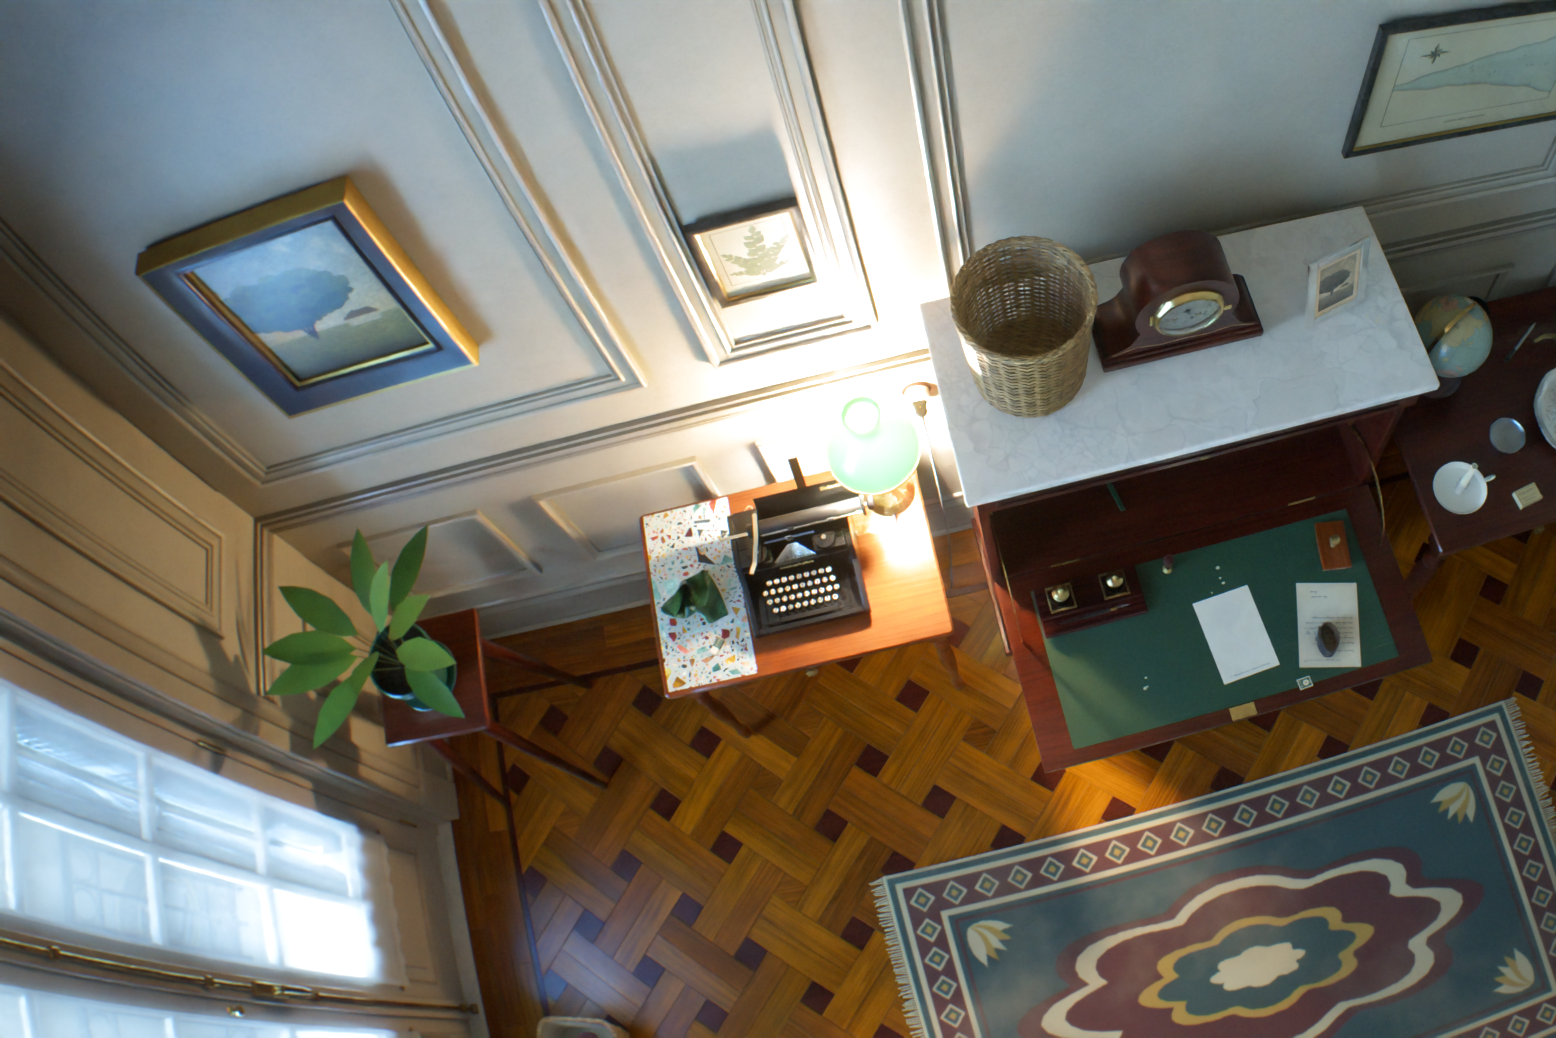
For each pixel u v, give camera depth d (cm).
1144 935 332.8
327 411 236.9
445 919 314.0
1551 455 324.5
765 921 328.7
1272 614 300.7
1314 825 349.0
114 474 200.4
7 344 167.6
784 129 213.0
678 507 313.8
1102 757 283.6
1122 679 292.0
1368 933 334.6
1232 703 290.3
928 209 246.3
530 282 225.5
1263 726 362.9
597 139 199.0
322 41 157.1
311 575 287.9
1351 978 328.4
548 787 341.1
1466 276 337.7
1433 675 371.5
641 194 213.8
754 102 204.6
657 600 302.0
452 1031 289.9
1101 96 231.3
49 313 174.9
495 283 221.9
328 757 266.7
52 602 166.6
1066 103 230.2
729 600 303.3
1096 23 213.3
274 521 263.6
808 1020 316.3
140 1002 160.5
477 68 175.1
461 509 291.9
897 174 233.8
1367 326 267.2
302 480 256.0
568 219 213.9
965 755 355.2
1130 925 333.9
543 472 288.8
